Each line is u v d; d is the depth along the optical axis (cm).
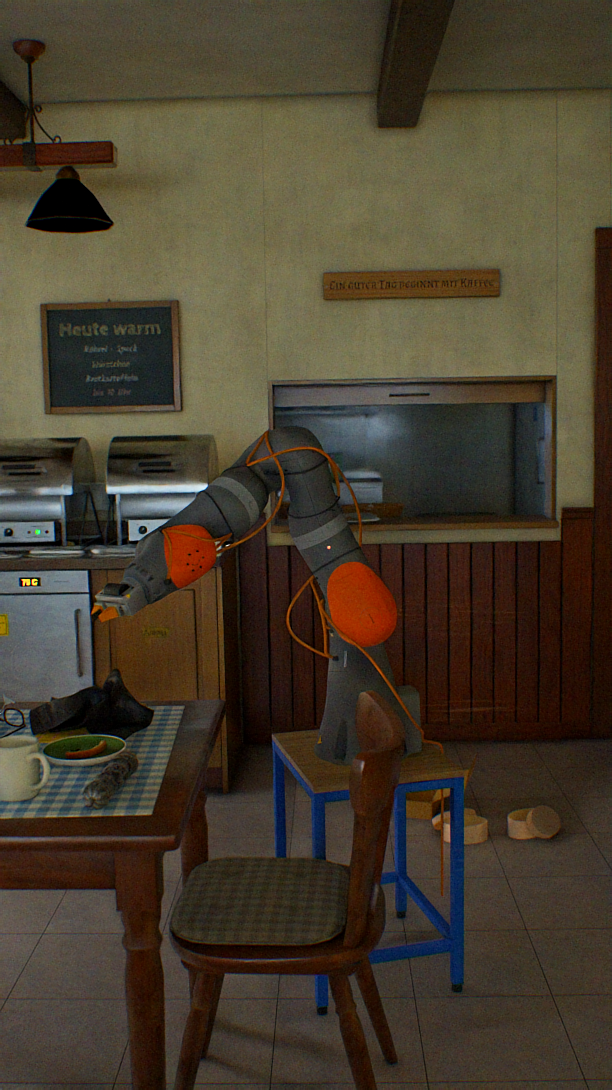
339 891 201.1
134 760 187.3
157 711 230.7
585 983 253.5
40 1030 238.0
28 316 434.3
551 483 438.3
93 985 257.4
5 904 302.3
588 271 427.7
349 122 423.1
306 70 391.8
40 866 167.2
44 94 412.6
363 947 185.0
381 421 867.2
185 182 427.1
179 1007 247.0
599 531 437.1
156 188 427.6
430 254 428.3
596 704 445.2
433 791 383.5
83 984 257.9
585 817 359.9
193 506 234.3
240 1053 228.2
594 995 248.0
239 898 198.0
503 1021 238.2
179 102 423.6
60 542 434.1
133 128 425.1
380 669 246.2
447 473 870.8
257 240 429.1
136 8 328.5
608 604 440.4
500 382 450.8
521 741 446.6
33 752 175.8
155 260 430.8
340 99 422.2
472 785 394.3
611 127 421.2
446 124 422.4
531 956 267.2
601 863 322.2
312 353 433.7
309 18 340.3
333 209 427.1
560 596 441.8
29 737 181.5
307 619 444.1
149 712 221.0
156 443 398.2
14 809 172.7
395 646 444.7
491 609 442.2
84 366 435.1
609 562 438.5
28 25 340.0
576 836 343.7
